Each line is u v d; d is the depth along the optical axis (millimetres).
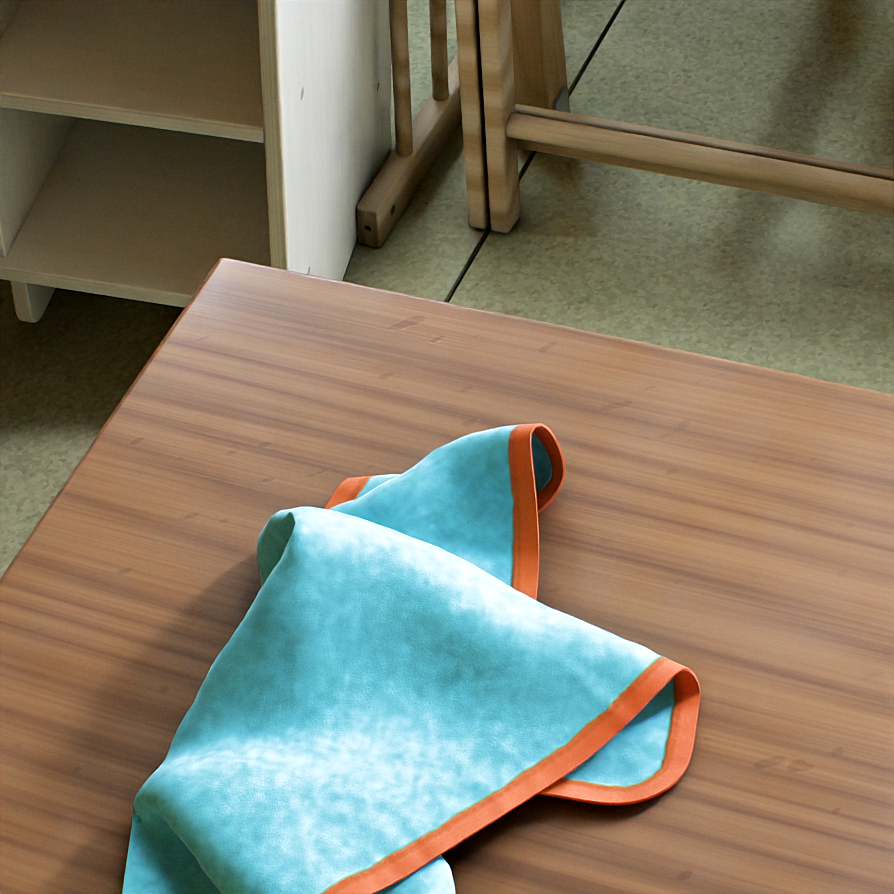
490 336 690
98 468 669
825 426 649
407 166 1955
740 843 552
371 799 555
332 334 699
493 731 573
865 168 1790
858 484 631
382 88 1954
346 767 562
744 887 543
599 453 651
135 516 653
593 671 577
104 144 1864
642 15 2152
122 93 1621
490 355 684
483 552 620
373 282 1919
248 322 707
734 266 1885
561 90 1999
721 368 670
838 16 2120
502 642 582
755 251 1895
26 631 626
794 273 1871
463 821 554
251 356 696
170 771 564
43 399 1861
